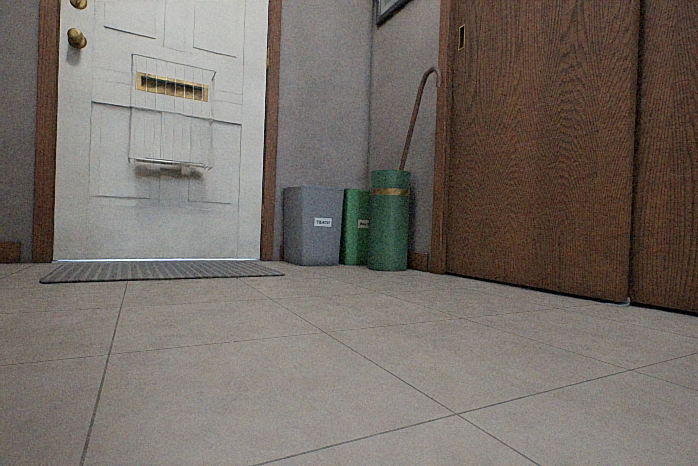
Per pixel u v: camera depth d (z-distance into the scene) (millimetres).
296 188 1843
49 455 308
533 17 1329
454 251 1633
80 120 1615
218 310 836
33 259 1543
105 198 1674
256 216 1968
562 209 1217
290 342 627
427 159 1778
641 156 1067
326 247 1855
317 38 2096
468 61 1592
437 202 1688
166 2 1753
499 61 1452
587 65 1161
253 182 1956
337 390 450
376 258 1742
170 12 1762
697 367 577
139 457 309
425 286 1305
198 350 572
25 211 1539
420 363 551
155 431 348
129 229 1708
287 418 380
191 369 497
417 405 419
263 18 1959
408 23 1938
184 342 607
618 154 1078
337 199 1870
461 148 1614
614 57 1094
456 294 1163
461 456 327
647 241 1049
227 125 1902
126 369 489
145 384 447
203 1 1830
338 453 325
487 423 385
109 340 603
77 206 1618
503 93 1431
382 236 1729
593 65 1145
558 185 1231
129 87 1695
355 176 2226
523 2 1366
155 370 490
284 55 2014
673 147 1003
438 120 1698
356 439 347
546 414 409
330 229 1861
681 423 400
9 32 1502
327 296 1051
